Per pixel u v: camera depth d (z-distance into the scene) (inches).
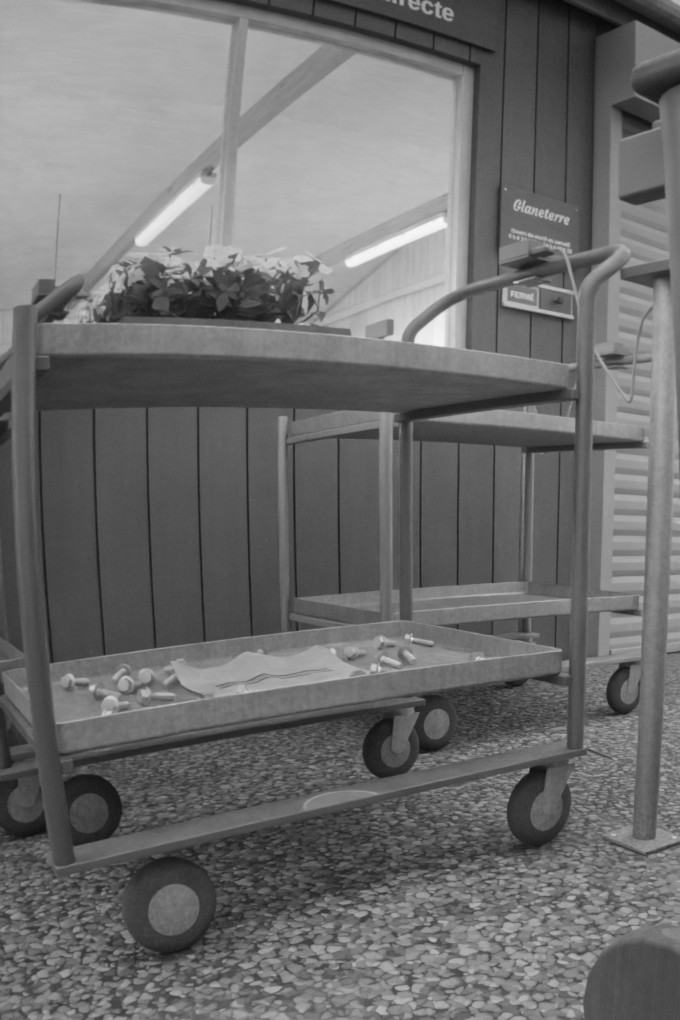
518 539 112.66
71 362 32.10
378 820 60.81
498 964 42.21
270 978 40.06
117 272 37.20
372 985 39.93
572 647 53.59
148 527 81.67
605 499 116.06
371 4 75.26
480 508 107.45
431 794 66.43
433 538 104.18
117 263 36.64
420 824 60.26
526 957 42.94
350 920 46.17
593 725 87.97
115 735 37.20
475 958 42.71
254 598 91.20
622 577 122.88
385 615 69.90
